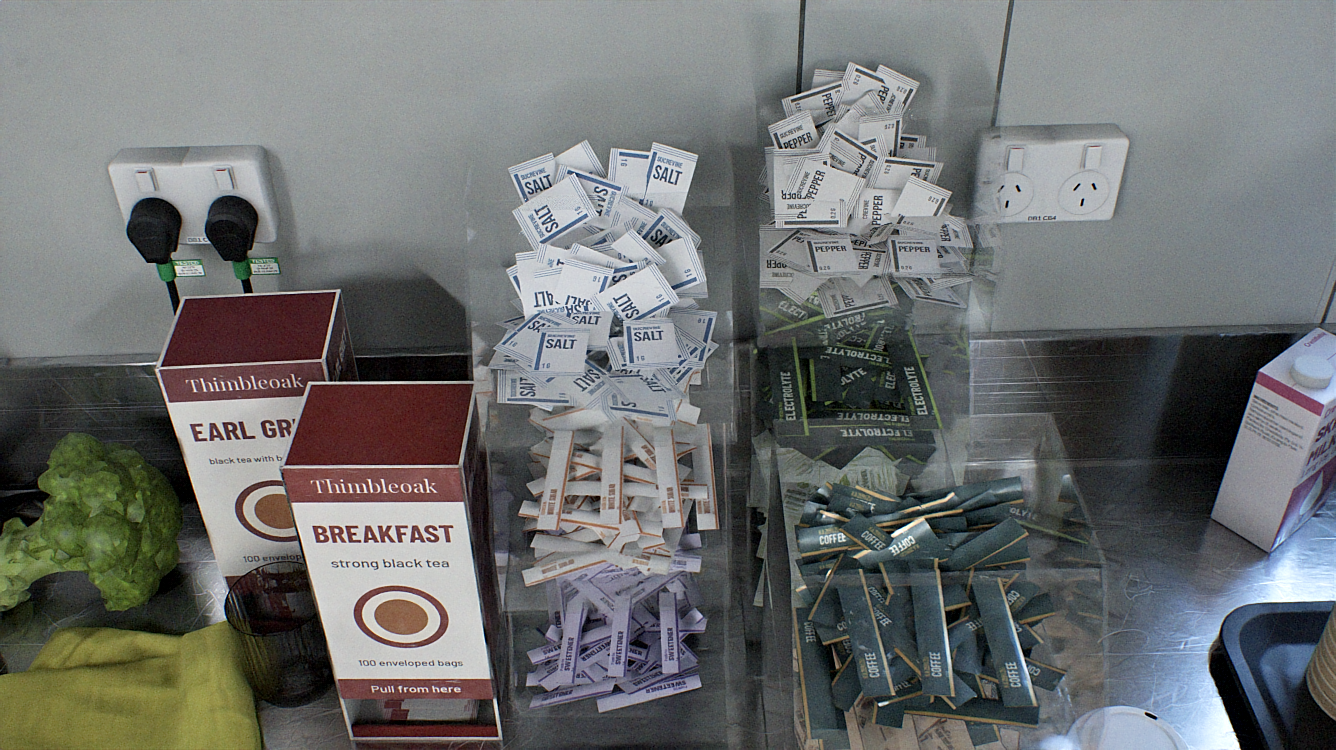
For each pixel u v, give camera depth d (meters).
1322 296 1.185
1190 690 1.080
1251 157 1.097
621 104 1.054
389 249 1.132
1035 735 1.049
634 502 0.948
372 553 0.925
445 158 1.080
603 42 1.021
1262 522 1.183
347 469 0.876
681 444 0.997
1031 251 1.149
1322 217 1.135
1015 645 0.867
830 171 0.953
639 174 0.931
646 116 1.061
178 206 1.069
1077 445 1.271
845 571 0.921
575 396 0.853
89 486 1.091
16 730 1.041
